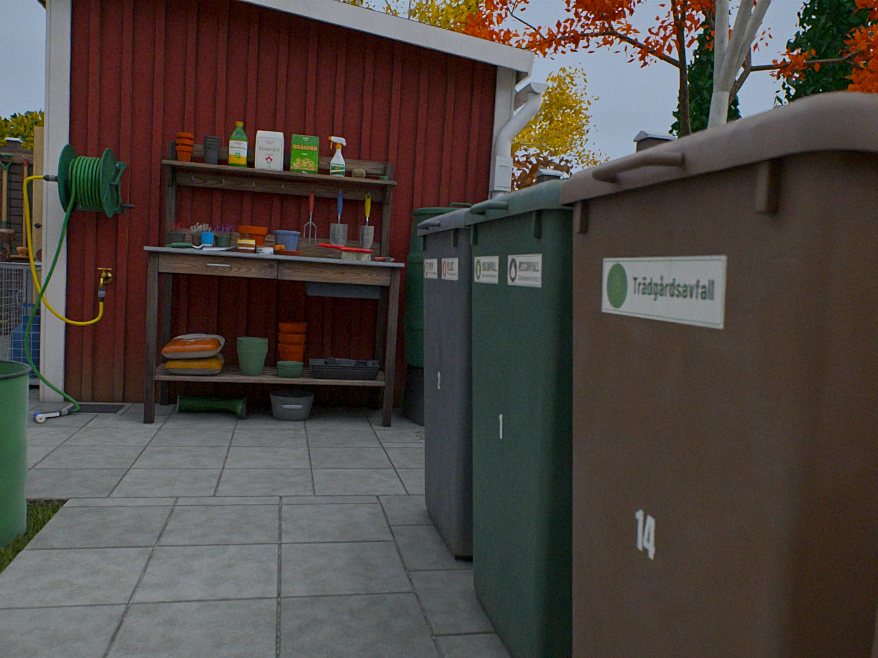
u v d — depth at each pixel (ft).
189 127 12.725
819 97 2.052
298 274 11.729
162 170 12.760
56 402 12.566
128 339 12.900
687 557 2.754
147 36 12.499
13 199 21.350
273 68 13.017
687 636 2.762
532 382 4.459
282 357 12.770
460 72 13.791
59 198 12.296
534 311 4.405
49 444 9.809
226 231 13.102
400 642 5.138
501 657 5.028
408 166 13.737
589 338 3.614
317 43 13.148
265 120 13.071
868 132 1.957
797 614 2.246
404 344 14.035
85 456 9.337
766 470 2.293
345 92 13.343
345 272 11.898
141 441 10.276
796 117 2.050
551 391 4.252
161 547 6.557
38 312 13.826
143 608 5.399
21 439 6.714
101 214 12.604
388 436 11.564
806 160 2.099
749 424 2.374
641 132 8.762
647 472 3.051
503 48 13.271
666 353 2.885
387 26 12.763
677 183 2.787
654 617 3.010
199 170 12.899
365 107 13.380
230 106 12.914
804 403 2.154
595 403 3.555
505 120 13.929
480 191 14.103
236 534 6.989
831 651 2.296
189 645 4.922
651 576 3.030
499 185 13.636
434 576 6.309
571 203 3.911
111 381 12.903
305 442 10.822
